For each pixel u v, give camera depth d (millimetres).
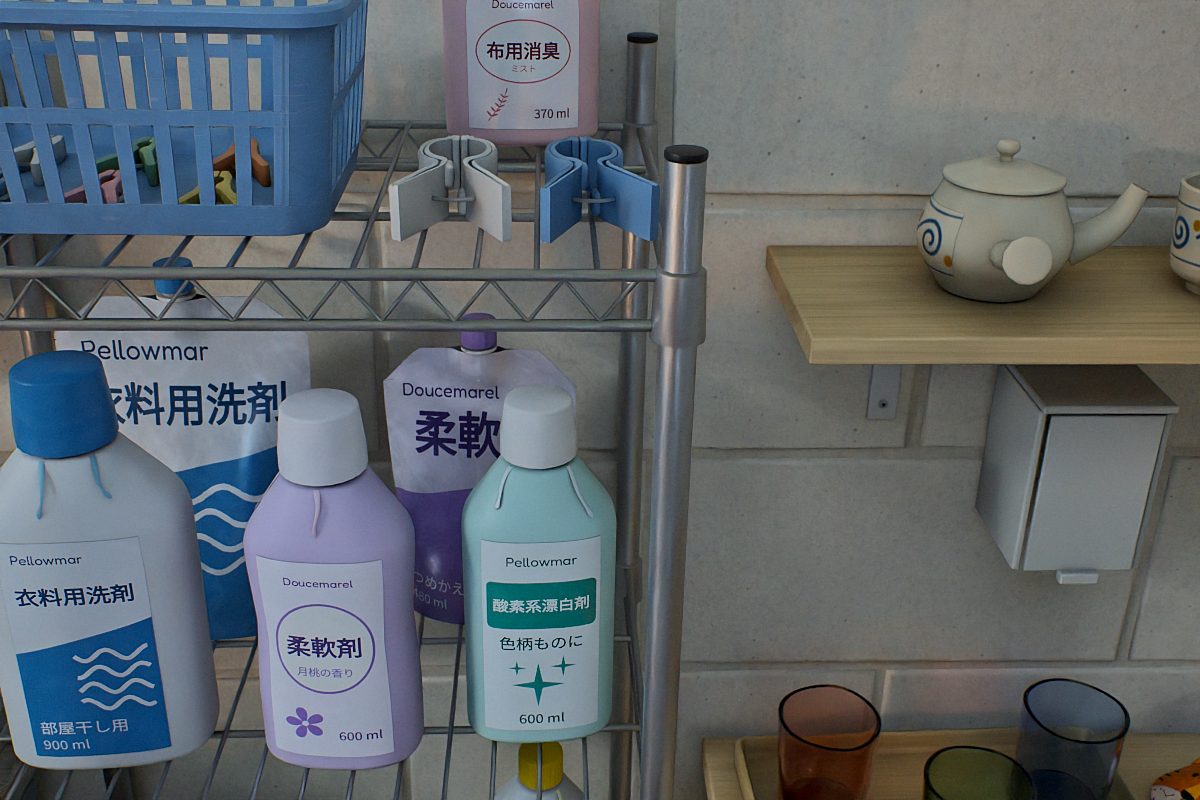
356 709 758
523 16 751
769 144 882
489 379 857
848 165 890
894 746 1067
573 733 803
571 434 733
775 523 1013
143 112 587
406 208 623
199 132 593
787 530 1016
